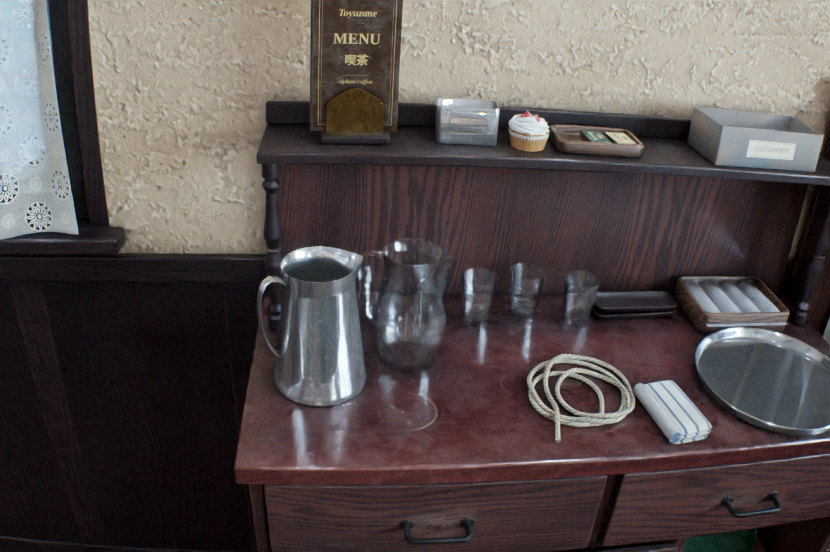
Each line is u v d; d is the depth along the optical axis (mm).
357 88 1104
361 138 1123
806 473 1076
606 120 1247
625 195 1319
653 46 1222
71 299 1345
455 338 1251
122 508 1620
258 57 1174
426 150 1121
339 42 1071
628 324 1320
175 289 1356
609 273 1396
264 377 1121
